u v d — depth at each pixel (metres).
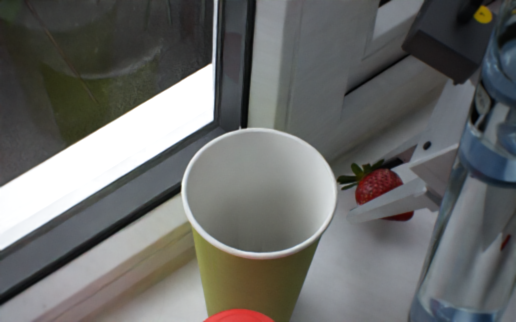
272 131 0.785
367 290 0.890
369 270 0.899
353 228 0.918
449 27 0.741
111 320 0.869
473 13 0.736
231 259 0.751
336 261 0.902
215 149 0.783
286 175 0.809
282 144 0.790
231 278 0.774
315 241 0.759
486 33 0.748
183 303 0.878
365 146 0.959
